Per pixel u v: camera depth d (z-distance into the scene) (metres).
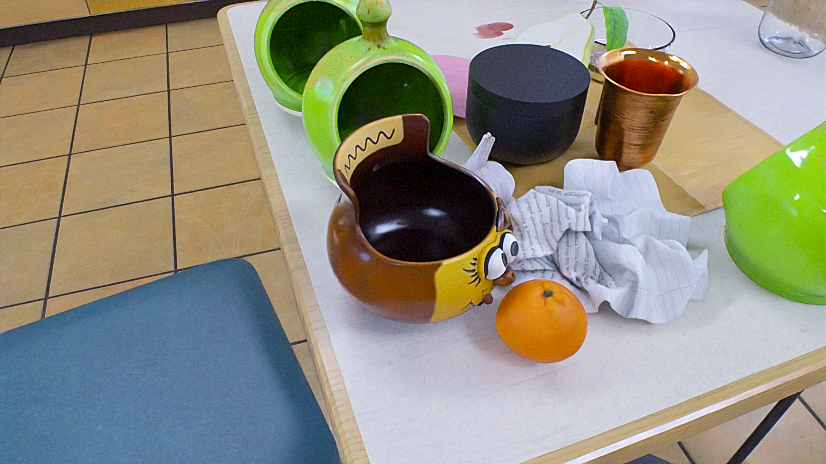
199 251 1.525
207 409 0.706
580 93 0.506
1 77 2.194
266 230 1.584
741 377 0.392
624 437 0.362
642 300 0.413
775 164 0.410
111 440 0.676
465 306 0.384
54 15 2.286
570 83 0.518
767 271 0.434
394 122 0.408
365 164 0.409
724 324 0.424
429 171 0.451
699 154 0.575
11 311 1.375
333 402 0.379
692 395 0.382
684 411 0.374
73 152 1.839
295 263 0.467
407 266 0.361
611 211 0.504
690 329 0.421
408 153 0.426
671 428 0.368
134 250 1.526
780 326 0.423
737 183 0.437
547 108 0.499
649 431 0.365
